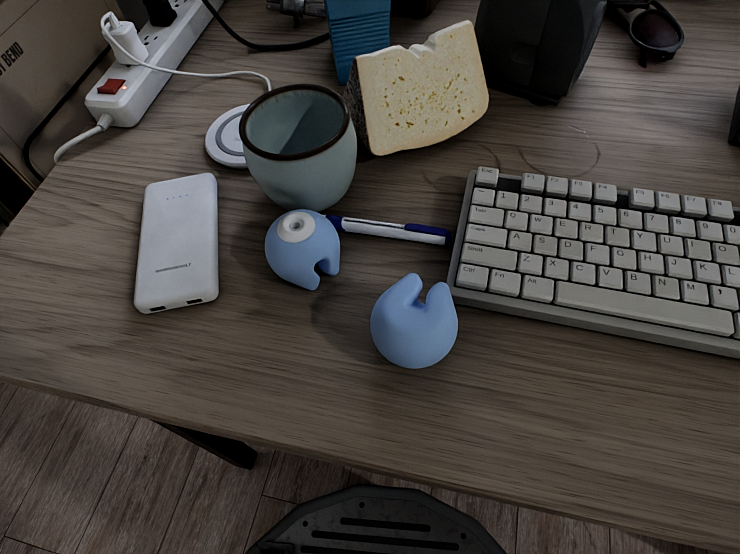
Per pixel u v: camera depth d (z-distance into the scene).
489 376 0.329
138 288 0.373
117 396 0.343
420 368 0.336
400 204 0.419
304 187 0.364
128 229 0.428
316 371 0.341
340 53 0.486
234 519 0.964
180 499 0.993
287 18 0.599
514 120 0.465
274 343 0.356
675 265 0.333
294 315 0.367
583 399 0.316
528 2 0.407
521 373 0.329
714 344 0.311
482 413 0.316
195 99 0.524
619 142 0.439
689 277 0.328
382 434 0.314
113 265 0.408
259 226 0.418
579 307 0.328
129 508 0.991
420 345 0.292
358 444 0.312
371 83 0.395
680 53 0.502
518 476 0.294
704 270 0.329
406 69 0.400
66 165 0.483
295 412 0.326
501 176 0.403
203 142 0.484
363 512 0.728
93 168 0.477
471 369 0.333
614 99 0.471
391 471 0.303
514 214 0.366
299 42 0.558
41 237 0.432
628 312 0.319
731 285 0.322
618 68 0.496
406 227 0.384
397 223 0.408
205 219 0.406
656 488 0.284
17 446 1.081
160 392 0.342
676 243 0.341
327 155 0.351
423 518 0.717
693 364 0.322
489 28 0.440
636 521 0.275
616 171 0.420
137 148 0.487
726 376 0.316
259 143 0.406
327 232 0.355
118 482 1.021
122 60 0.509
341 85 0.515
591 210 0.368
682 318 0.313
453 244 0.391
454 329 0.304
